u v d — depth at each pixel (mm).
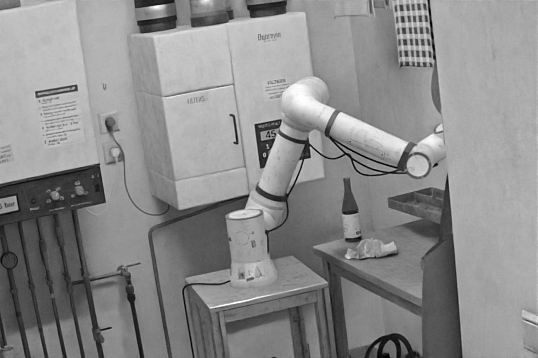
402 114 3900
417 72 3728
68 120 3441
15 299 3691
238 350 4177
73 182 3491
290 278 3112
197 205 3617
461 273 2119
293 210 4175
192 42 3517
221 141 3614
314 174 3773
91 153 3490
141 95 3756
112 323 3951
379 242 3367
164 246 3986
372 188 4268
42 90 3390
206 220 4037
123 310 3960
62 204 3487
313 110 2924
